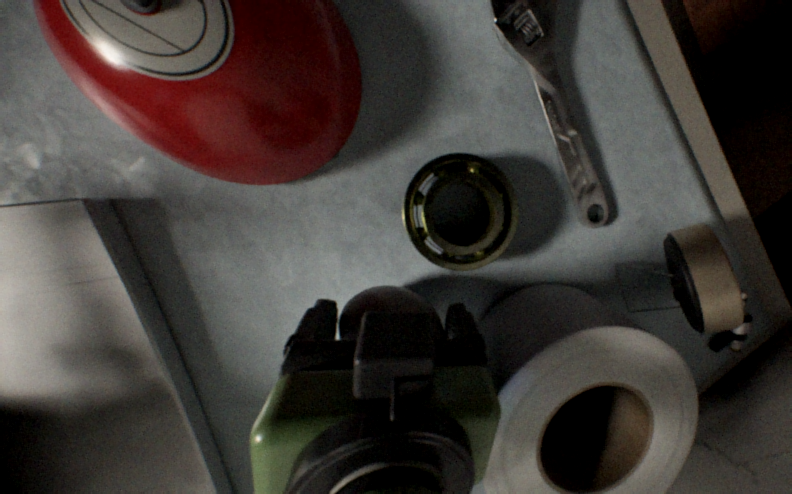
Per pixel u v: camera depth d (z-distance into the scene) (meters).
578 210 0.275
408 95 0.236
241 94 0.169
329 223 0.242
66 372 0.213
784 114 0.865
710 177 0.305
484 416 0.138
